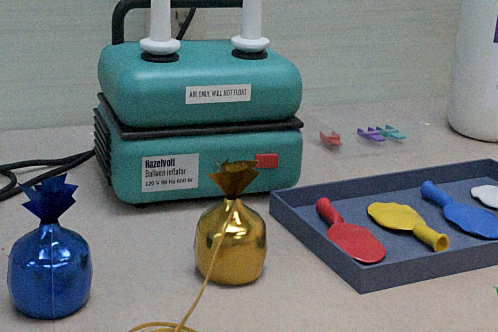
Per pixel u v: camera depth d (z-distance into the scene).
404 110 1.192
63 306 0.622
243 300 0.666
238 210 0.685
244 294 0.675
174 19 1.017
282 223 0.803
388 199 0.872
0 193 0.828
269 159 0.832
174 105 0.785
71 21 1.012
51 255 0.614
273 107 0.824
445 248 0.758
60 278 0.613
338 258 0.713
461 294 0.698
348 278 0.701
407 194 0.888
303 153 1.000
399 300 0.682
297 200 0.837
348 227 0.778
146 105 0.776
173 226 0.788
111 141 0.813
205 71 0.796
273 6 1.118
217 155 0.816
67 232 0.635
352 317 0.652
